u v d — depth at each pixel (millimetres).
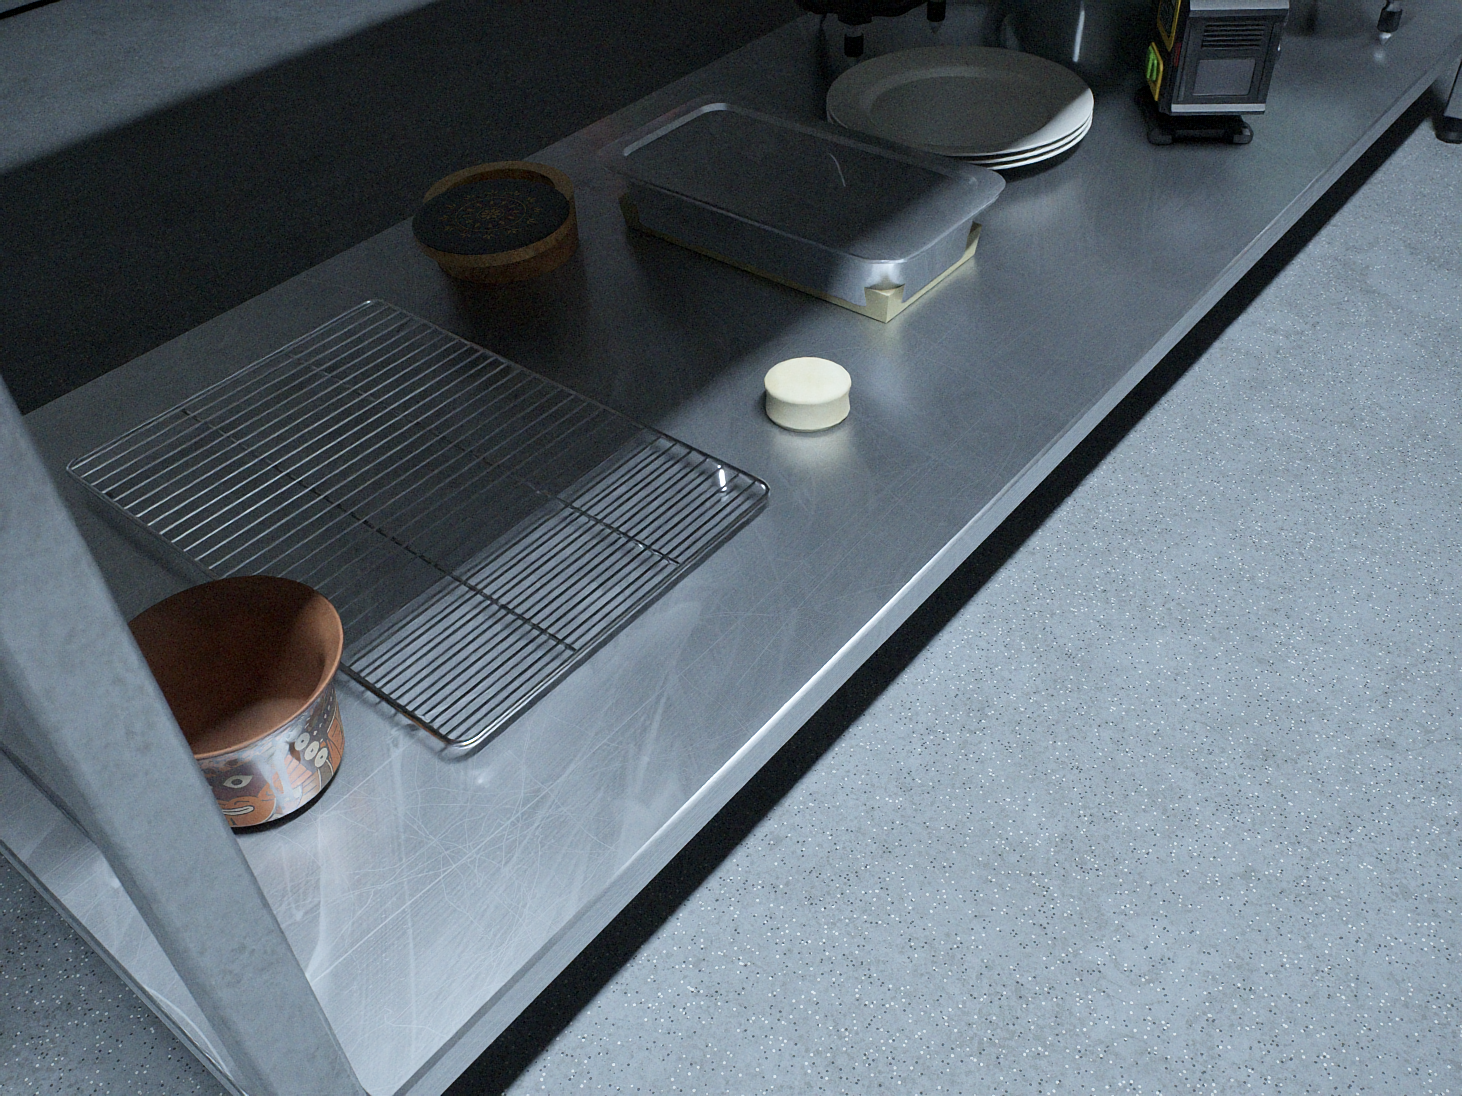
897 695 994
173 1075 792
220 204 1667
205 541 859
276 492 865
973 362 973
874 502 857
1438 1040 773
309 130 1826
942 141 1207
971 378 958
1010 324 1010
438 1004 603
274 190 1690
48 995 837
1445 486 1147
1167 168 1193
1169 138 1225
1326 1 1481
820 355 990
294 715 621
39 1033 817
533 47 2022
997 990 810
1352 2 1476
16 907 888
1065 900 855
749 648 763
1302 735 948
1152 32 1253
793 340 1007
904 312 1030
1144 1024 789
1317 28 1424
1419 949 817
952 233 996
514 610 773
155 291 1508
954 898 860
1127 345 981
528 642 750
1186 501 1148
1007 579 1084
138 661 368
